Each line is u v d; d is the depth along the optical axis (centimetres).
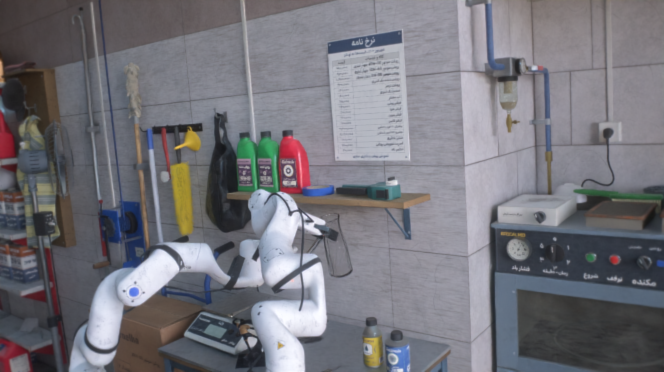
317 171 205.0
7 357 357.5
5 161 327.2
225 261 245.0
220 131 234.3
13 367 360.5
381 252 192.7
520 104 208.0
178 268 147.4
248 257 161.9
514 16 201.2
